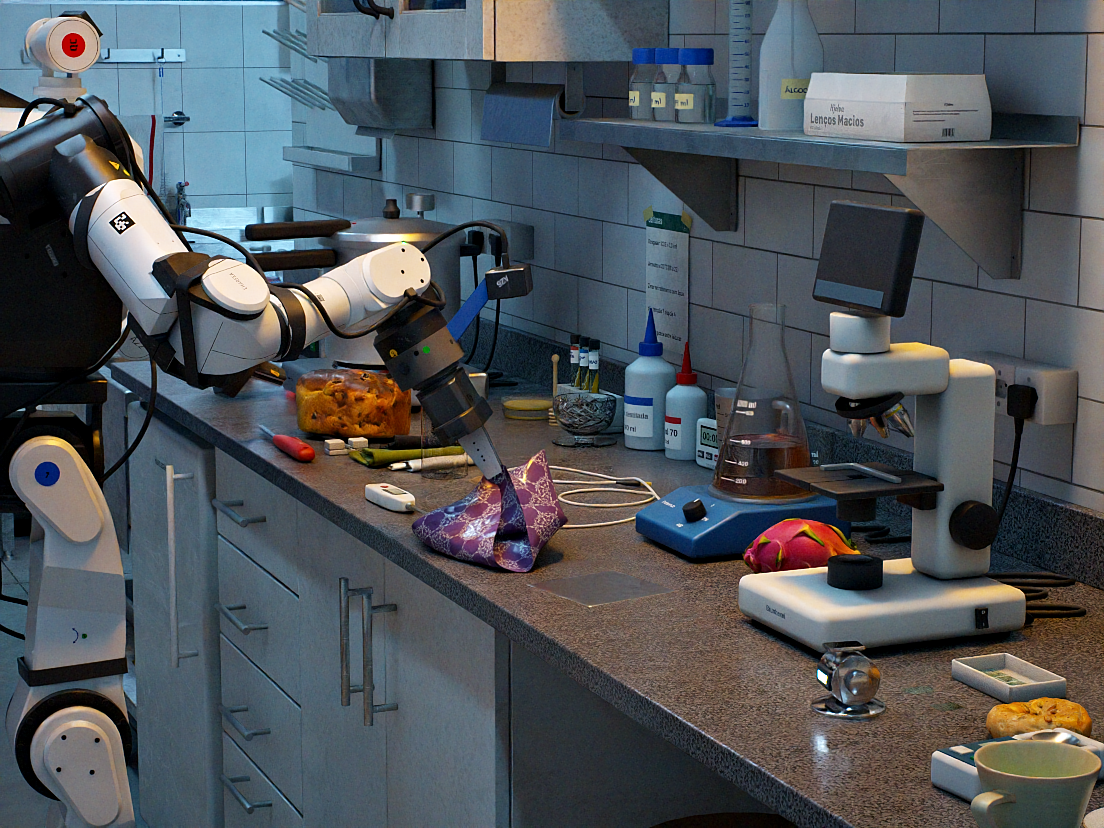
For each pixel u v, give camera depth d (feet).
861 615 7.214
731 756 6.304
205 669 12.255
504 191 13.437
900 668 7.120
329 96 15.070
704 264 11.054
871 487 7.295
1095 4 8.060
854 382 7.299
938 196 8.441
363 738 9.818
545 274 12.932
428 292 8.804
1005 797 5.308
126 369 13.532
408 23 11.851
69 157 8.152
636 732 8.538
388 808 9.552
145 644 13.601
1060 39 8.265
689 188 10.622
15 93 22.729
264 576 11.171
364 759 9.824
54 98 8.926
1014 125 8.533
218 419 11.762
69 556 9.040
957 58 8.895
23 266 8.682
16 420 9.041
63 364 8.910
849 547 8.092
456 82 14.068
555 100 11.417
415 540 8.934
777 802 6.066
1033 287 8.519
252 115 23.703
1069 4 8.201
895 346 7.463
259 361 8.085
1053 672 7.074
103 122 8.245
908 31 9.213
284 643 10.907
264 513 11.097
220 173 23.661
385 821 9.602
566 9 11.013
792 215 10.207
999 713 6.328
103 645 9.225
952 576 7.559
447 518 8.668
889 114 8.316
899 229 7.135
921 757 6.241
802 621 7.264
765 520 8.611
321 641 10.321
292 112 17.414
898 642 7.287
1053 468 8.473
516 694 8.319
